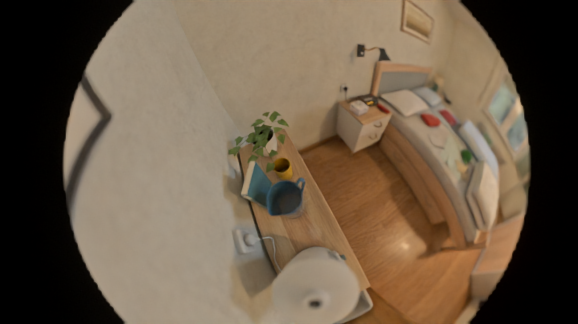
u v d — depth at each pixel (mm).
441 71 1134
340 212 1229
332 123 1435
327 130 1504
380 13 414
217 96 709
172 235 137
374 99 1055
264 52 605
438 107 1082
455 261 504
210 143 440
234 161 646
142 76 105
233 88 723
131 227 65
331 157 1559
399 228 1015
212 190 341
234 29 405
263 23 436
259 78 745
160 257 89
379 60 629
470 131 620
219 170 440
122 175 74
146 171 128
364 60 848
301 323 136
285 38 565
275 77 784
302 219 508
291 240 470
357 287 167
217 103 672
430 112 1038
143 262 56
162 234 117
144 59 92
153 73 142
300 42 615
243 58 586
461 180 579
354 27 558
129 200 78
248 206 567
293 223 504
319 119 1306
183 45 282
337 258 248
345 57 793
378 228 1073
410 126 963
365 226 1112
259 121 600
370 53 789
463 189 536
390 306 342
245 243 334
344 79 985
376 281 795
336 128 1491
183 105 298
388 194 1222
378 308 387
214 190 352
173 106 243
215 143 487
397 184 1254
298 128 1298
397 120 1070
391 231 1023
